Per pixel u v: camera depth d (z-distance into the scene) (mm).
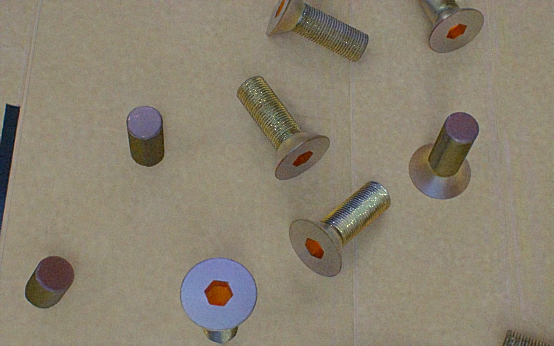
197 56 463
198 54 464
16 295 394
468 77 483
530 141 468
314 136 425
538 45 492
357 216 425
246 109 450
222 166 441
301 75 473
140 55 456
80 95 439
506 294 433
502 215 450
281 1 473
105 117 437
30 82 436
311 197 446
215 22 474
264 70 469
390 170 458
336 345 418
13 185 413
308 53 480
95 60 449
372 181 440
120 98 443
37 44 445
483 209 451
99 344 393
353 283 433
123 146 434
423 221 447
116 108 441
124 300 404
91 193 420
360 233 443
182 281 373
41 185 416
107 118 438
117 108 441
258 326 413
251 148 449
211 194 434
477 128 416
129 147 434
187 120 447
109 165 428
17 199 411
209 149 443
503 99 478
